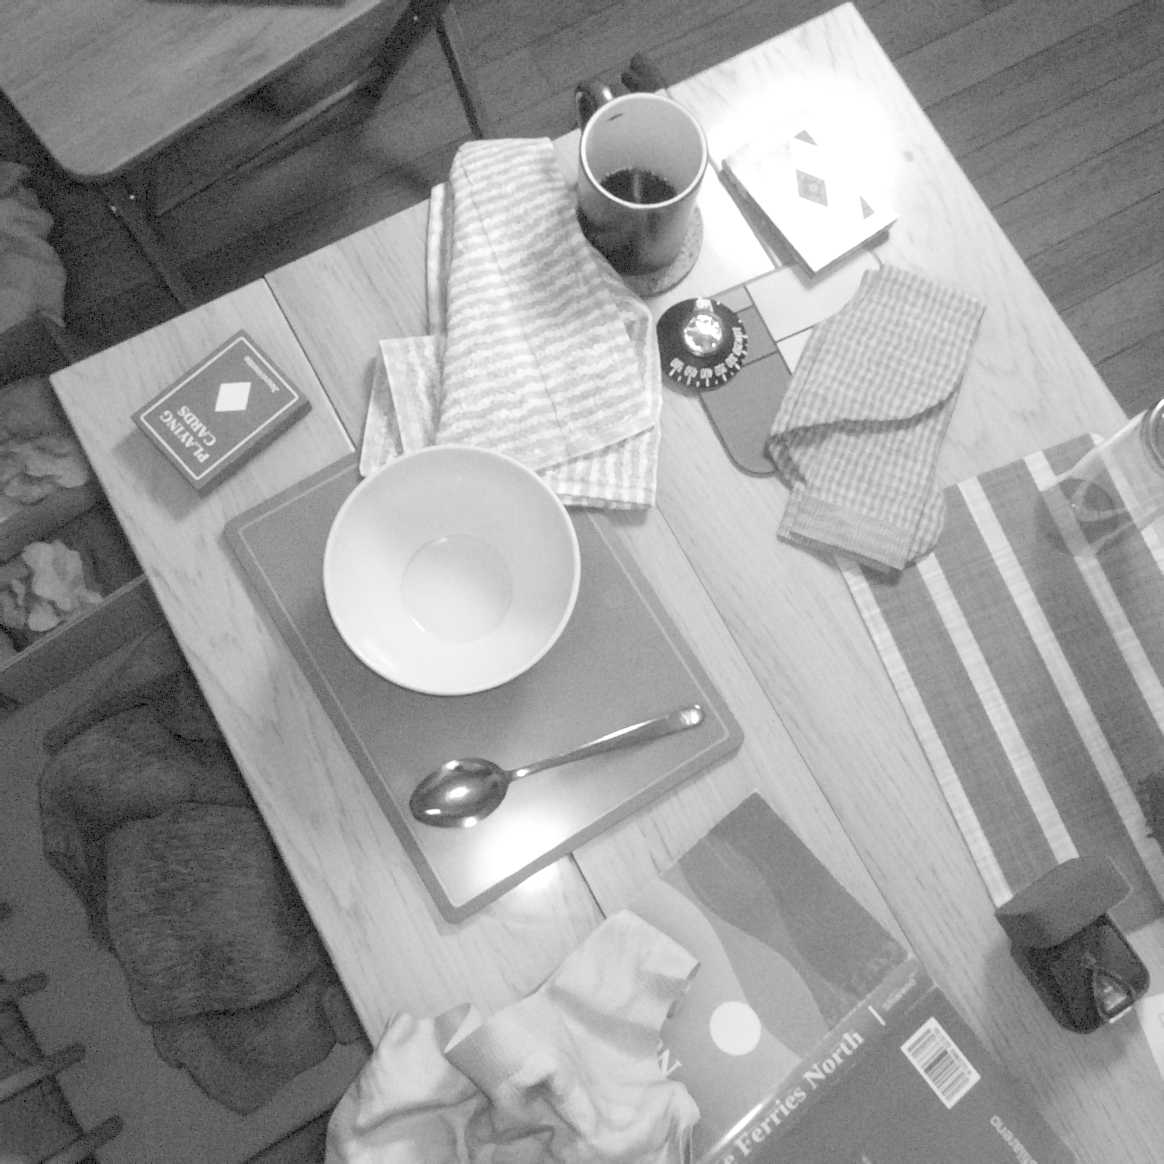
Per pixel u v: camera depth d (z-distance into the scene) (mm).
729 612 836
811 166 898
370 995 774
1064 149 1761
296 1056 990
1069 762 819
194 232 1689
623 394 842
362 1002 773
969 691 827
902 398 852
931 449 857
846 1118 739
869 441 849
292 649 815
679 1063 752
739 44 1782
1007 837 807
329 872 790
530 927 786
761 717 821
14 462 1430
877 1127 743
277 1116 1021
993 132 1763
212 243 1686
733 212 903
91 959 1044
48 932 1048
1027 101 1776
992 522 854
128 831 1005
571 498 839
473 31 1773
